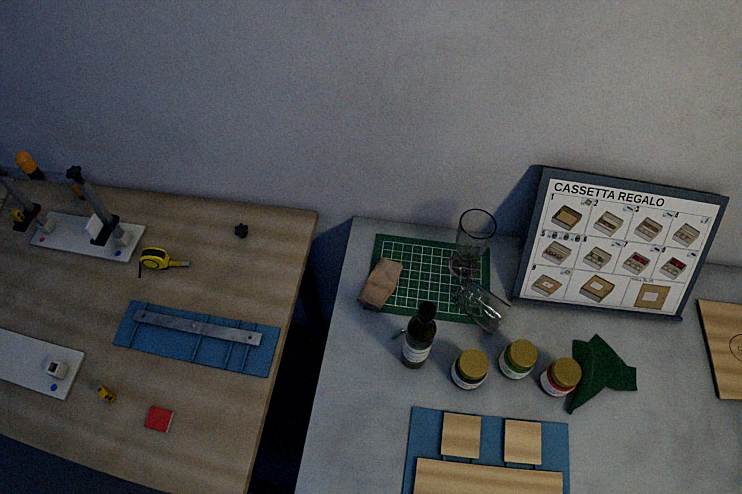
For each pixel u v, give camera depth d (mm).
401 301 1023
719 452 787
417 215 1129
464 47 722
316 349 1830
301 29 744
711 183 851
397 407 882
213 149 1043
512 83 763
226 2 716
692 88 685
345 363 939
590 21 636
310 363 1794
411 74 787
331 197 1126
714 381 880
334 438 845
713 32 593
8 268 1074
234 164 1078
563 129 824
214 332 961
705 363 909
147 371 920
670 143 793
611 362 903
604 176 866
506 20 667
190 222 1165
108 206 1202
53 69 889
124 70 871
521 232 1114
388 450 831
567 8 627
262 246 1118
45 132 1082
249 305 1020
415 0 667
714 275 1052
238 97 896
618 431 833
